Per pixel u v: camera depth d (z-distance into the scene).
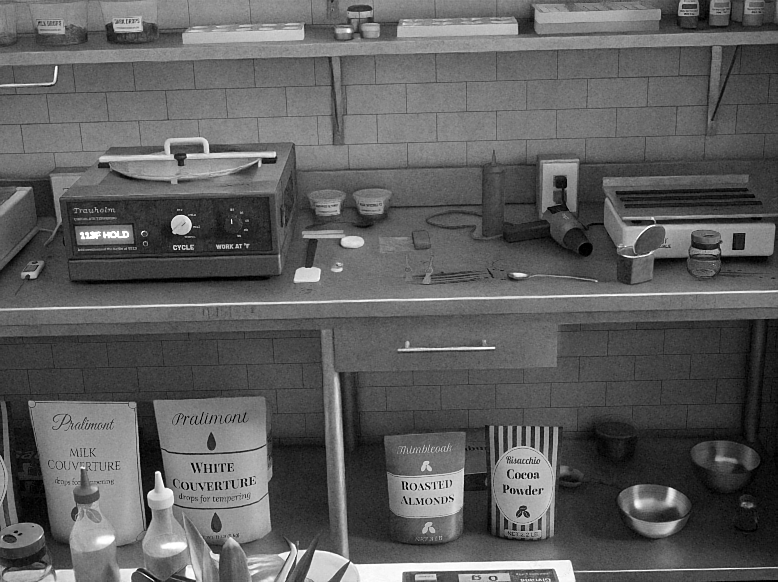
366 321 2.420
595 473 3.045
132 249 2.472
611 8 2.693
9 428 2.744
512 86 2.925
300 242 2.755
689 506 2.749
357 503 2.939
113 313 2.393
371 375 3.201
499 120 2.955
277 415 3.246
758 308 2.406
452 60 2.904
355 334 2.430
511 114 2.949
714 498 2.909
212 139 2.979
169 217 2.447
